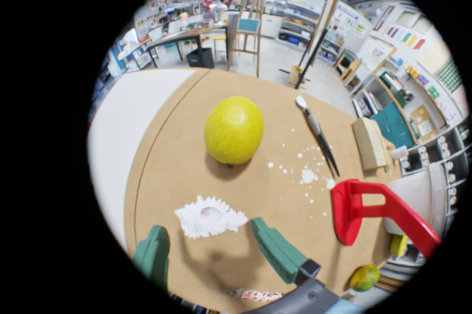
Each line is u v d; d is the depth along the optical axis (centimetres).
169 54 132.9
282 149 16.7
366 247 10.9
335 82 226.3
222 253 7.5
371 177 19.8
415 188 9.9
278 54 213.6
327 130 21.5
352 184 14.7
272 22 225.1
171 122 12.9
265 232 6.7
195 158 12.3
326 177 16.6
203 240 7.6
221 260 6.8
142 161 8.1
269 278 6.7
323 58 281.7
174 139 12.1
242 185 12.8
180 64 122.7
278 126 18.4
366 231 13.0
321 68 245.8
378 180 20.2
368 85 152.2
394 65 102.6
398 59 84.5
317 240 11.2
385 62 128.4
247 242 9.4
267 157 15.5
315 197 14.6
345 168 18.6
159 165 9.5
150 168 8.6
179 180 10.1
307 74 195.5
